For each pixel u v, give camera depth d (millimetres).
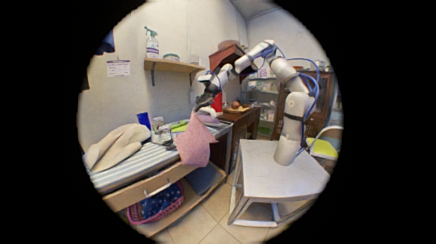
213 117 568
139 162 216
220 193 704
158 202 397
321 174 153
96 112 268
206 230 370
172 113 664
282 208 412
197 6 502
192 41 621
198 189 554
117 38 239
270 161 308
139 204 368
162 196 441
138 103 460
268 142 456
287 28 806
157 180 232
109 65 267
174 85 625
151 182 216
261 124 1889
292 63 1037
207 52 777
